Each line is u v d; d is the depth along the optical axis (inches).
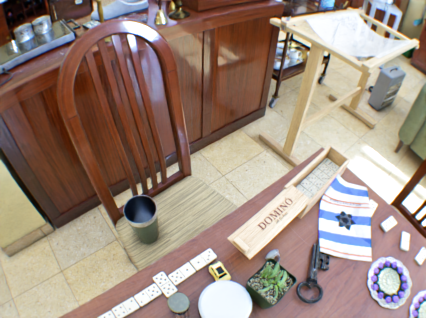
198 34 45.61
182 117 33.16
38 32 37.74
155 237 32.03
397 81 74.83
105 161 51.21
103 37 22.25
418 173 31.73
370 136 73.63
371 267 20.06
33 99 33.98
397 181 63.19
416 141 60.65
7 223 42.97
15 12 84.20
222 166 64.88
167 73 28.56
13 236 45.70
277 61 76.84
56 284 45.18
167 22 41.89
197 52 48.29
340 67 98.62
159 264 20.56
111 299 18.48
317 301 18.67
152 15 44.31
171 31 41.55
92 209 56.43
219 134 68.79
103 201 31.28
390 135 74.55
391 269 19.76
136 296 18.52
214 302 16.72
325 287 19.37
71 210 52.38
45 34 37.63
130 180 32.08
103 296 18.57
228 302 16.73
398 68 75.16
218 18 45.28
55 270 46.99
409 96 90.65
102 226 54.03
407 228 22.46
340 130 74.46
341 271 20.17
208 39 47.37
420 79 102.18
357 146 70.68
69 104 23.01
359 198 24.59
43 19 37.75
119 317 17.37
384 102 79.54
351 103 78.24
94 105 41.98
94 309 17.83
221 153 67.40
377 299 18.16
